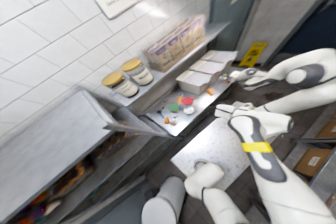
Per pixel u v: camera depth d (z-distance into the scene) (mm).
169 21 697
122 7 492
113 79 538
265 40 1632
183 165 850
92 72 595
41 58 434
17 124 526
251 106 453
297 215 189
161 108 1229
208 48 1231
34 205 581
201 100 1105
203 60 1135
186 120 1032
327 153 918
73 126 421
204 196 403
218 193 386
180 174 1490
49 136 439
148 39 684
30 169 362
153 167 1666
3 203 316
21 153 437
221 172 485
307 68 325
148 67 822
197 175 508
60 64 484
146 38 671
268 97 1680
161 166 1635
